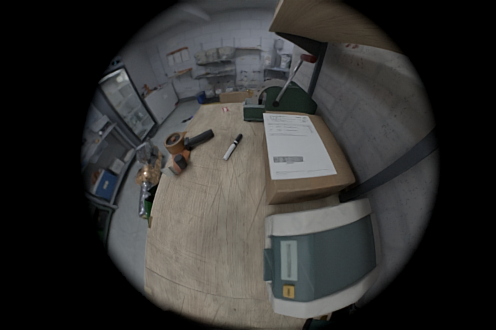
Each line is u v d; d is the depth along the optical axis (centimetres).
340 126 36.3
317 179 19.0
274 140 24.0
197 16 56.7
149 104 137.5
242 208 29.4
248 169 36.7
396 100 10.7
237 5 62.6
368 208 14.5
